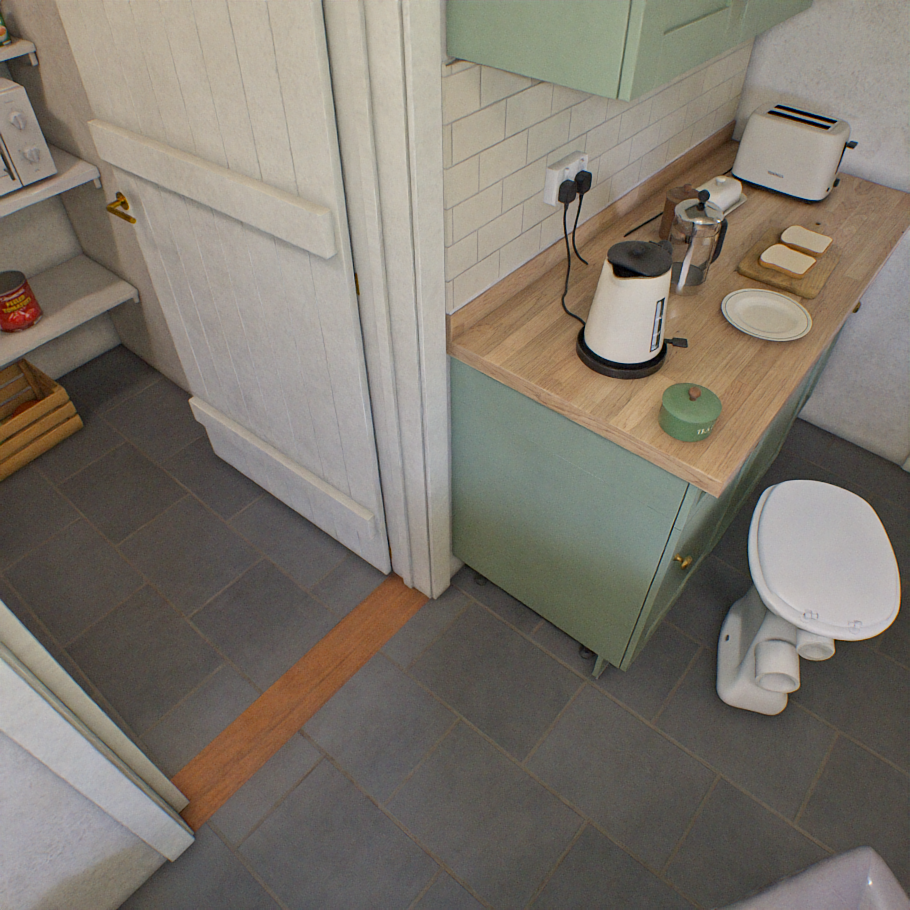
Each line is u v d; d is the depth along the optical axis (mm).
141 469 2411
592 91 922
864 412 2379
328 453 1850
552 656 1918
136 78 1385
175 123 1392
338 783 1685
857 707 1799
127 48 1342
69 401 2465
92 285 2433
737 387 1319
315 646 1943
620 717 1795
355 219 1258
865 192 1894
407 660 1913
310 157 1193
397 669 1895
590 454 1359
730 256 1649
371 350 1478
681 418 1184
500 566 1864
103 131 1544
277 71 1119
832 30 1797
